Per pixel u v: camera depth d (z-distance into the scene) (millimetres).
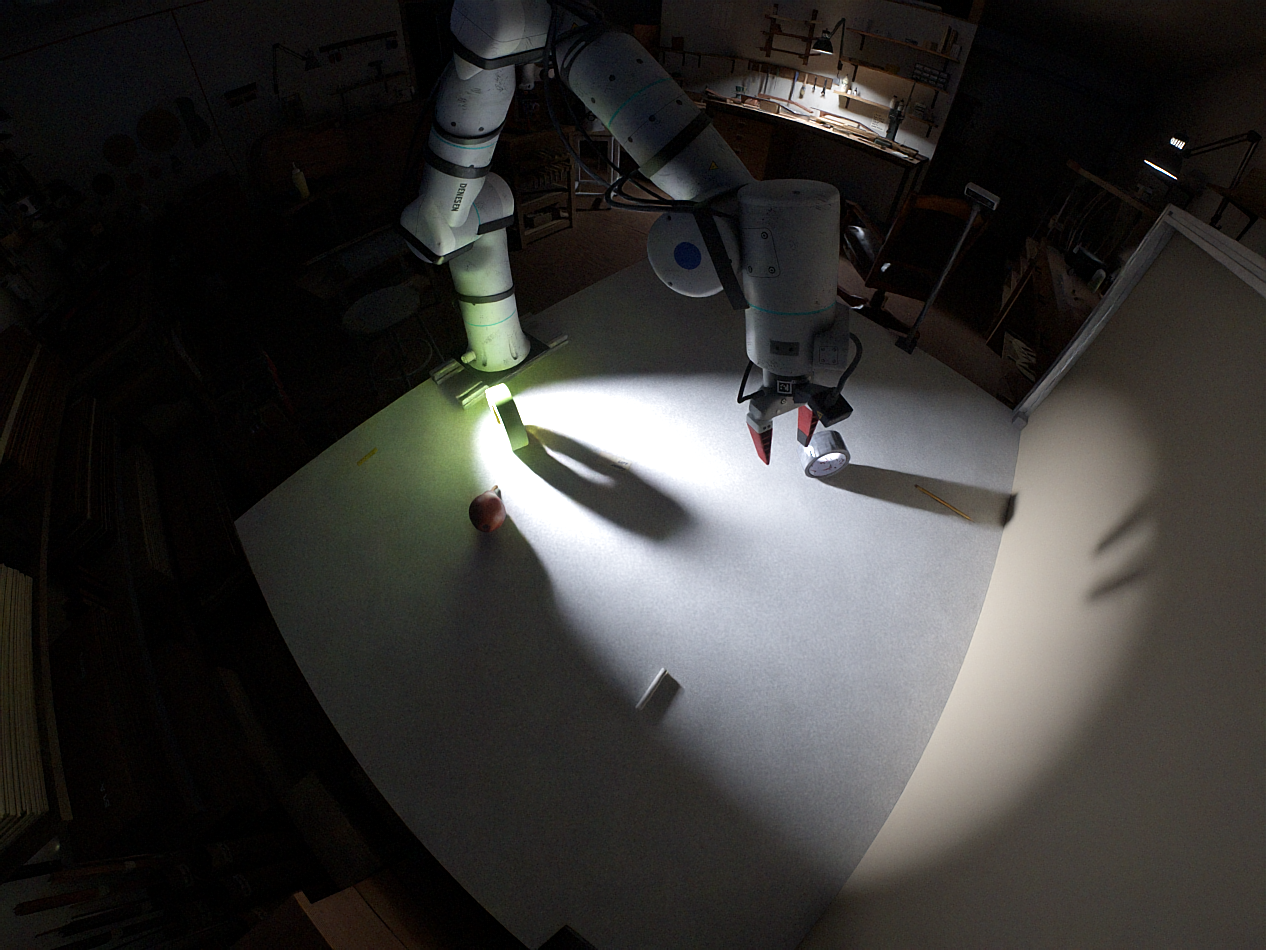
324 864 587
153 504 1117
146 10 1231
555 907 414
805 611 700
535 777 533
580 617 688
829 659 649
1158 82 1557
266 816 747
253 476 1353
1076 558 476
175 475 1201
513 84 445
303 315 2405
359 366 2089
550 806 508
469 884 423
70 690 453
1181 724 173
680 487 845
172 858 385
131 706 523
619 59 369
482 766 536
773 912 408
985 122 3378
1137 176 1764
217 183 2340
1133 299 577
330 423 1847
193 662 850
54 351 797
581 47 364
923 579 733
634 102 394
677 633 677
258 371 1287
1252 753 108
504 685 614
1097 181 1400
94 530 730
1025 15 1783
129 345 1062
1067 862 186
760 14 2618
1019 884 209
